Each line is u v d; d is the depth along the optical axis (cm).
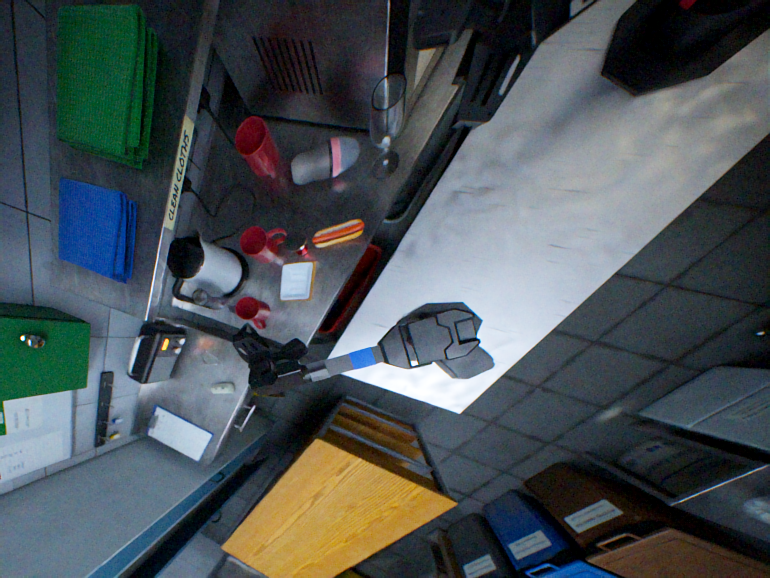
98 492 96.5
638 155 51.6
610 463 136.7
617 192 54.3
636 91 48.4
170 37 33.8
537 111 53.9
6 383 53.2
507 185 59.5
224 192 76.4
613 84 49.4
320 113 59.3
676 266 103.1
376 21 39.0
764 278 96.8
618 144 51.9
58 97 39.1
